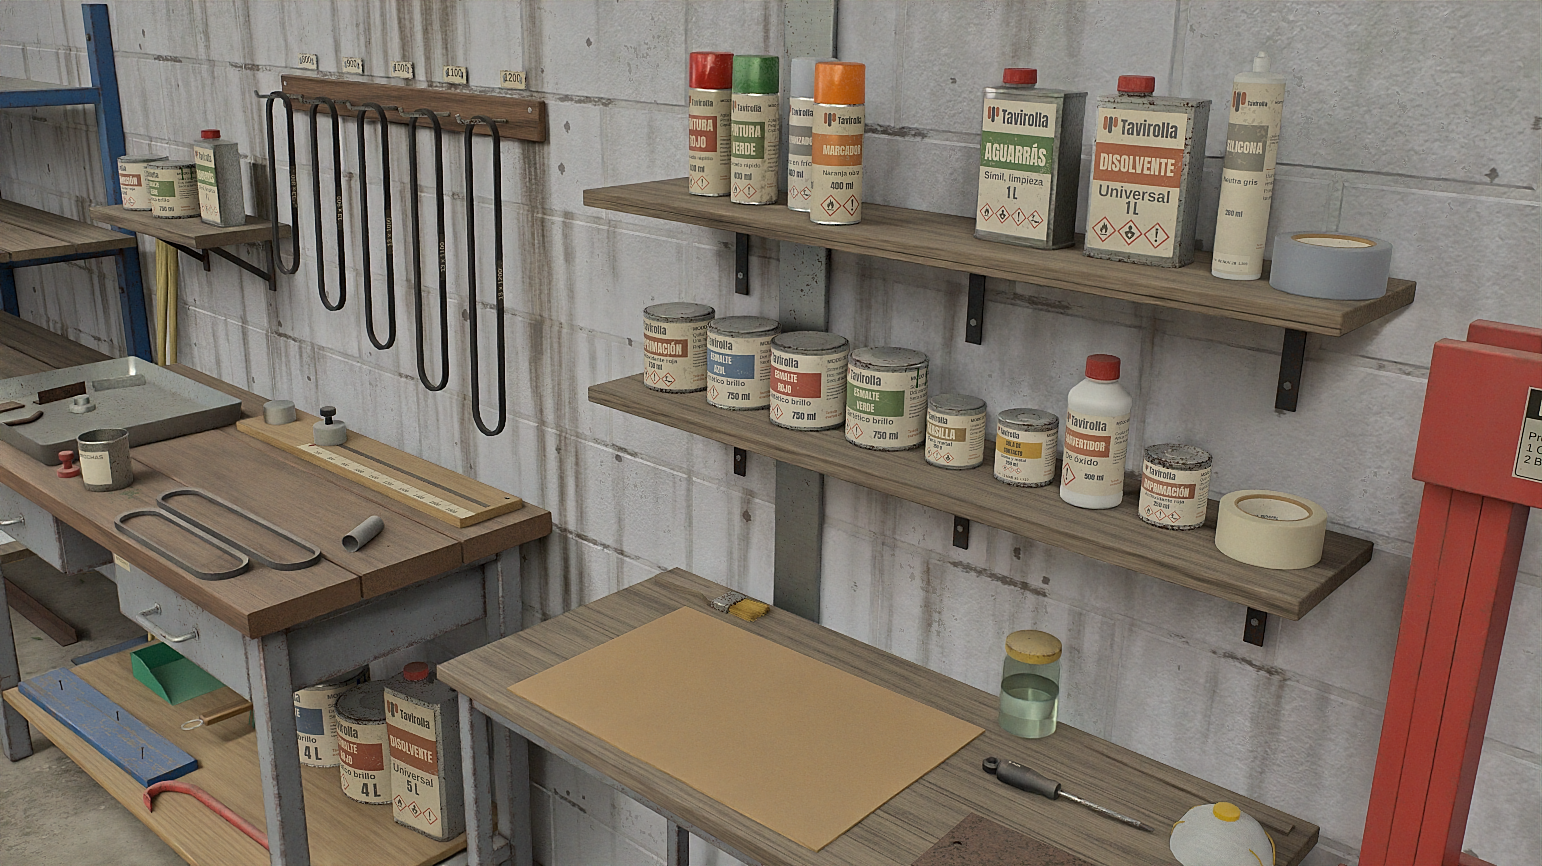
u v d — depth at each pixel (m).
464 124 2.461
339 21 2.697
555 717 1.832
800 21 1.904
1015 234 1.599
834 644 2.050
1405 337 1.465
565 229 2.368
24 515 2.784
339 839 2.639
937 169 1.821
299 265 3.010
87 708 3.048
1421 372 1.465
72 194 3.760
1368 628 1.562
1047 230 1.571
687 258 2.184
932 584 1.985
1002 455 1.686
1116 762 1.748
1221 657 1.700
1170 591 1.725
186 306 3.430
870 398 1.786
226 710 2.961
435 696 2.570
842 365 1.872
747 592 2.257
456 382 2.695
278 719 2.209
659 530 2.376
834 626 2.138
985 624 1.936
